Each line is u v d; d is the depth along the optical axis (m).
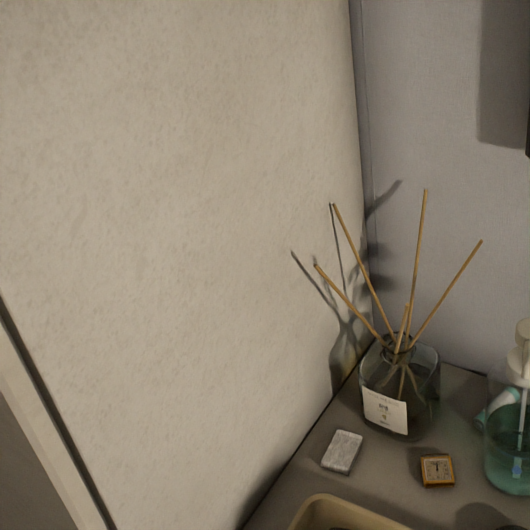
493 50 0.524
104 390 0.450
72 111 0.372
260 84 0.497
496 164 0.579
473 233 0.633
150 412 0.494
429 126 0.592
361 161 0.653
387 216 0.676
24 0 0.333
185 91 0.437
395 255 0.700
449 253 0.662
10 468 0.476
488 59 0.530
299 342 0.646
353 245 0.630
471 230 0.632
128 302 0.446
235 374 0.572
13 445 0.441
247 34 0.471
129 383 0.468
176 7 0.412
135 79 0.402
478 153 0.582
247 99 0.489
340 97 0.590
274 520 0.649
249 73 0.484
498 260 0.636
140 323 0.461
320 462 0.684
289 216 0.575
